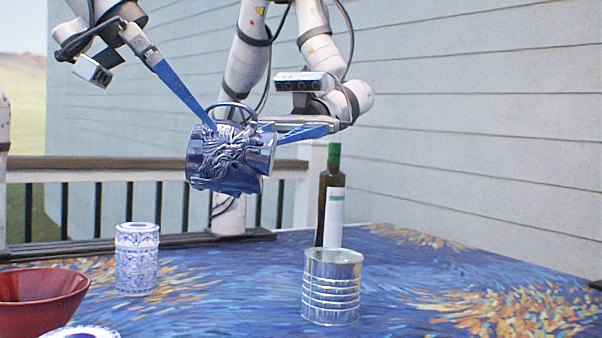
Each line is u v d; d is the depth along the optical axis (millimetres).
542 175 1485
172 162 1863
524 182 1535
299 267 1203
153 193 4034
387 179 1987
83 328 508
